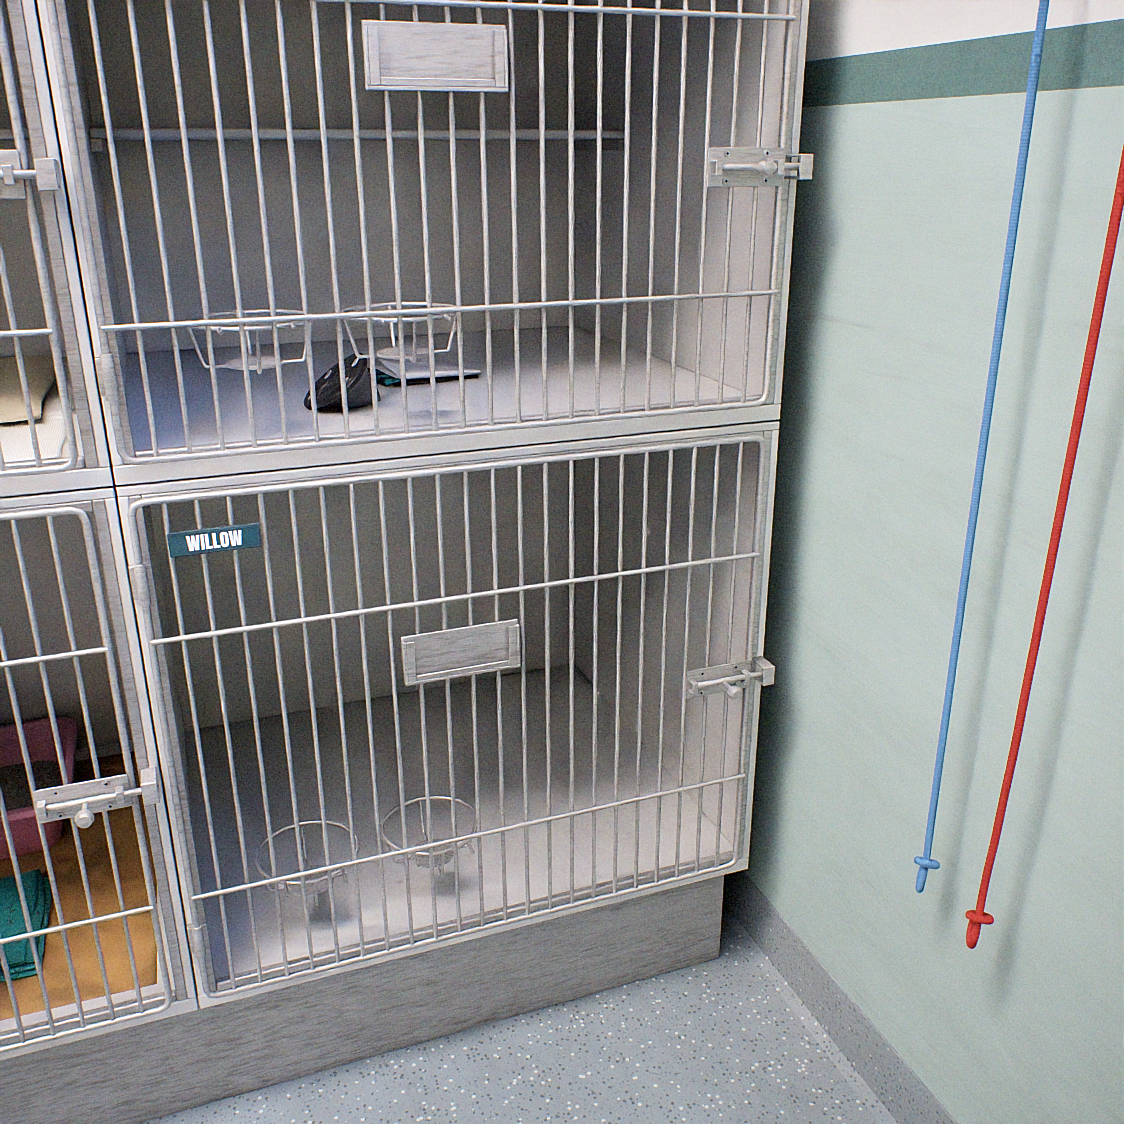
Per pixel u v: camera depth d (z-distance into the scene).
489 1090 1.421
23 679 1.744
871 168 1.172
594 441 1.222
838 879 1.429
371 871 1.507
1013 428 1.025
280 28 0.957
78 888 1.473
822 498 1.346
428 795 1.287
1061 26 0.912
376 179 1.677
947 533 1.133
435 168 1.703
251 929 1.395
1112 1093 1.017
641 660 1.331
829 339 1.288
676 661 1.657
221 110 1.569
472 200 1.741
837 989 1.461
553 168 1.770
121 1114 1.361
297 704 1.932
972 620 1.115
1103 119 0.885
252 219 1.633
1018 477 1.027
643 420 1.235
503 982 1.513
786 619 1.467
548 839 1.375
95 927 1.190
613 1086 1.427
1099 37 0.878
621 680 1.887
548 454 1.207
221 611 1.824
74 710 1.791
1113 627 0.944
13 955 1.320
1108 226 0.832
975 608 1.108
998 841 1.043
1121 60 0.862
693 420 1.259
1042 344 0.978
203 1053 1.374
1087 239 0.916
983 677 1.110
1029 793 1.069
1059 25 0.914
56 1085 1.313
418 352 1.169
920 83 1.083
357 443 1.109
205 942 1.253
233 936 1.383
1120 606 0.933
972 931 1.077
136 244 1.588
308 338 1.056
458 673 1.232
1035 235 0.969
